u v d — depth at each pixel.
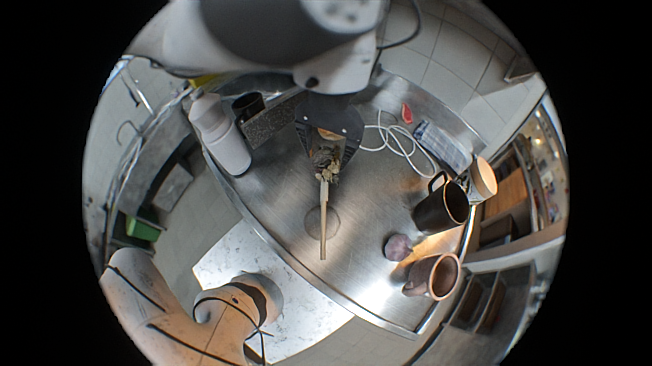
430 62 0.288
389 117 0.433
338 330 0.785
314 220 0.291
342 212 0.299
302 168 0.339
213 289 0.157
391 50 0.353
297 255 0.262
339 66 0.097
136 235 0.533
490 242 0.832
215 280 0.320
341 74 0.105
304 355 0.647
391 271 0.249
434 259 0.191
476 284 0.681
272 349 0.234
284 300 0.321
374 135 0.390
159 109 0.633
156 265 0.759
